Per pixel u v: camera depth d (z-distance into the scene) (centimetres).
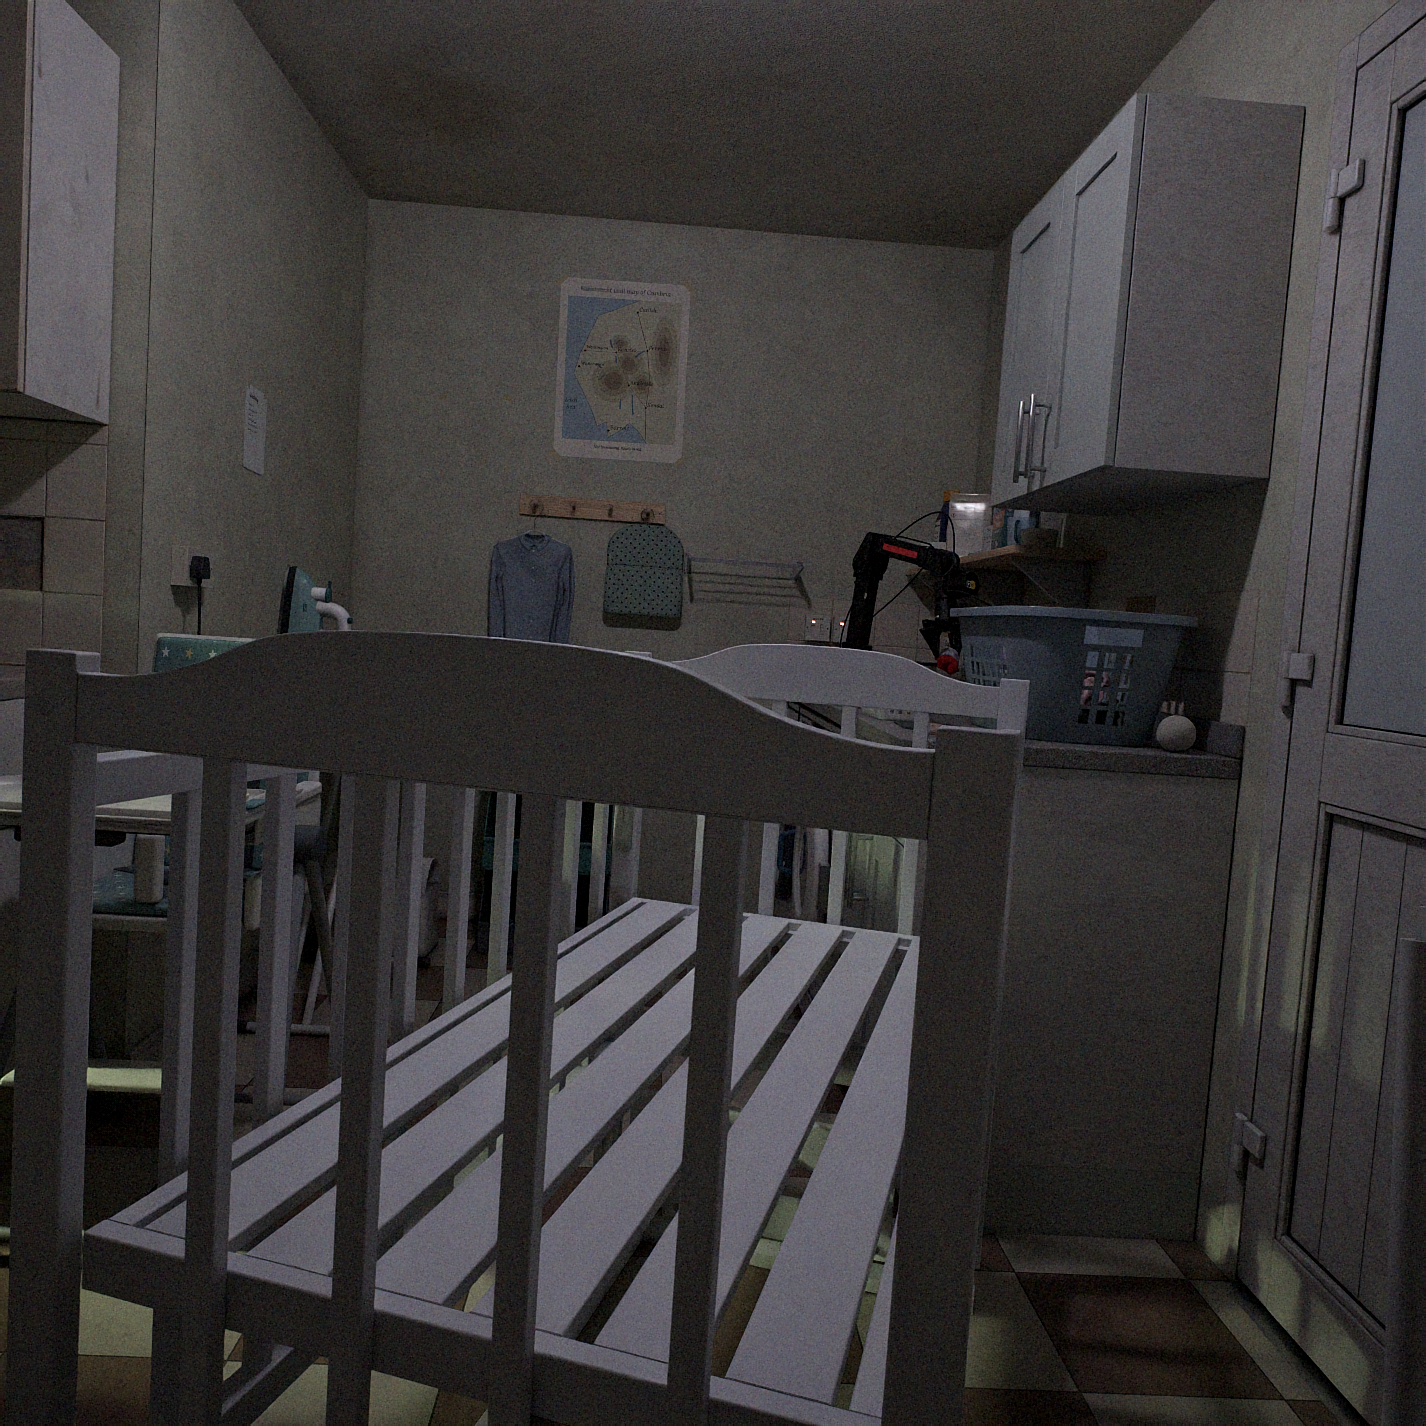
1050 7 238.5
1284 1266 179.5
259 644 75.2
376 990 74.1
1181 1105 205.9
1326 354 183.9
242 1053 264.7
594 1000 143.5
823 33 254.8
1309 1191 177.1
